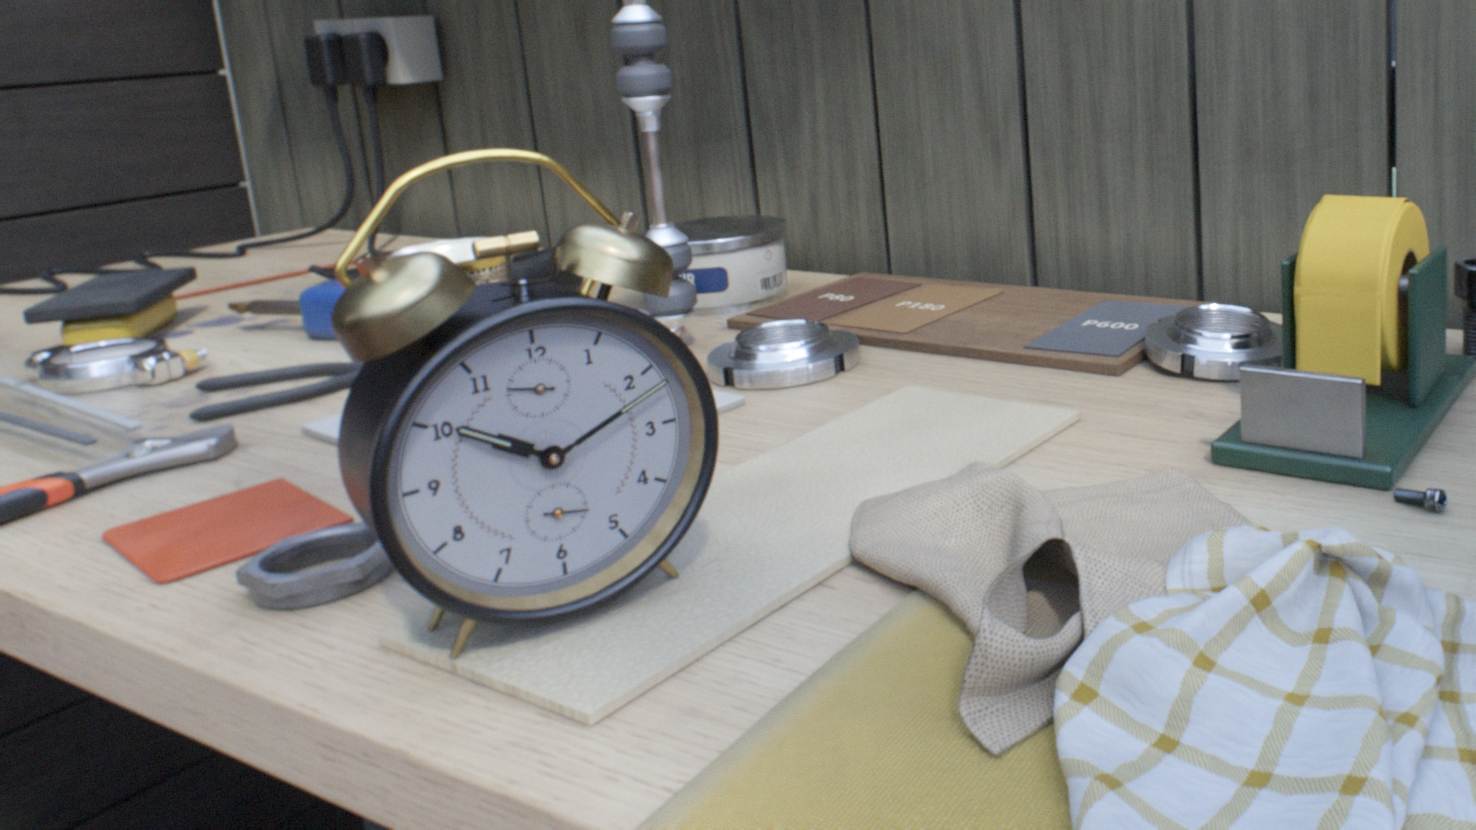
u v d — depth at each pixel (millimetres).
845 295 929
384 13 1292
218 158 1446
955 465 598
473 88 1249
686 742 392
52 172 1307
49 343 932
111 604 504
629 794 367
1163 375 735
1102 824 325
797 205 1074
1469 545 501
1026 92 943
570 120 1188
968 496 516
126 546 553
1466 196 800
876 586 489
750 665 435
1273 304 879
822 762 375
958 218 993
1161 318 785
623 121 1154
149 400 778
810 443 637
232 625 482
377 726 408
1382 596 432
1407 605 430
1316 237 629
